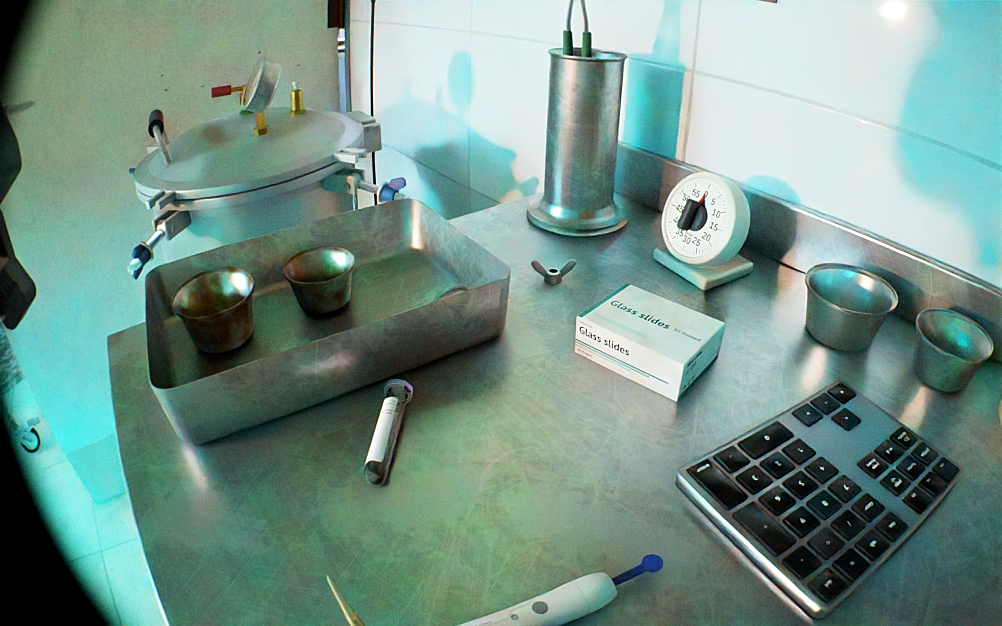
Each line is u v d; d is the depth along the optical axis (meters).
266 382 0.282
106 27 0.700
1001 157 0.369
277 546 0.218
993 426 0.322
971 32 0.357
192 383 0.246
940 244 0.429
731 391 0.366
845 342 0.403
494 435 0.316
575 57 0.501
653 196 0.632
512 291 0.462
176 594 0.169
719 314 0.451
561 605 0.203
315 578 0.207
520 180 0.821
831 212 0.502
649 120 0.627
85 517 0.822
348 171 0.646
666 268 0.515
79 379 0.824
